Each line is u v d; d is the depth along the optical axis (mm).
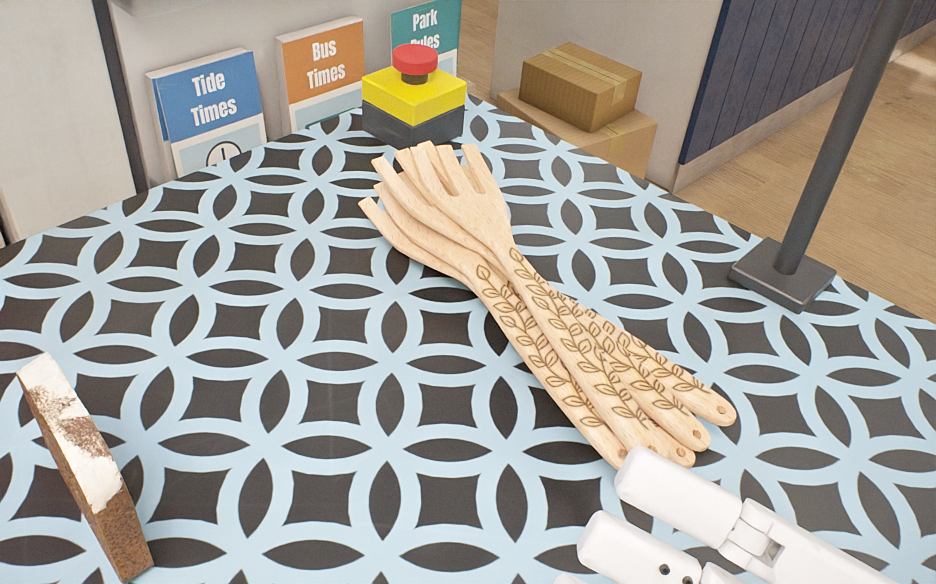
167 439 471
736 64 1948
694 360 551
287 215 647
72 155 687
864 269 1905
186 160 765
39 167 672
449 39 930
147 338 533
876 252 1961
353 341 543
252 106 789
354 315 563
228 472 457
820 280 608
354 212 656
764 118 2259
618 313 583
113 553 378
